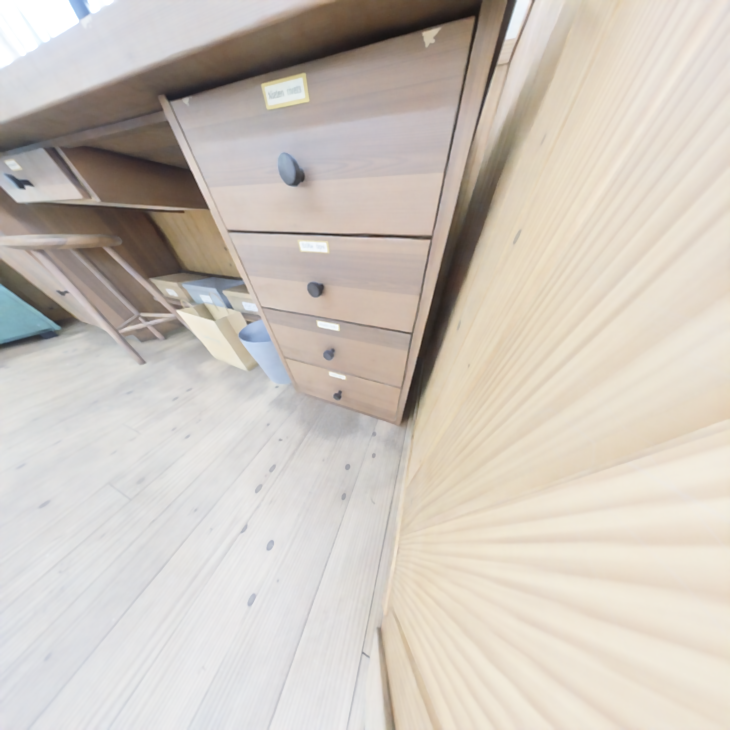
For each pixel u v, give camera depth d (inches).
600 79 3.69
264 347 28.18
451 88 6.99
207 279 44.52
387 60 7.08
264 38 7.15
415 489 13.55
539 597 2.42
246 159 10.92
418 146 8.23
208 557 17.11
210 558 17.06
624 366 2.08
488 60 6.38
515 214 6.60
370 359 18.66
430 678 4.76
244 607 14.90
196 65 8.42
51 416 29.25
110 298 41.45
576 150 3.92
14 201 30.15
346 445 26.00
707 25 2.12
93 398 32.35
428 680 4.84
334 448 25.63
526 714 2.24
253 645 13.56
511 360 4.52
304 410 30.81
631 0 3.35
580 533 2.12
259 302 19.04
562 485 2.47
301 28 6.76
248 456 24.59
